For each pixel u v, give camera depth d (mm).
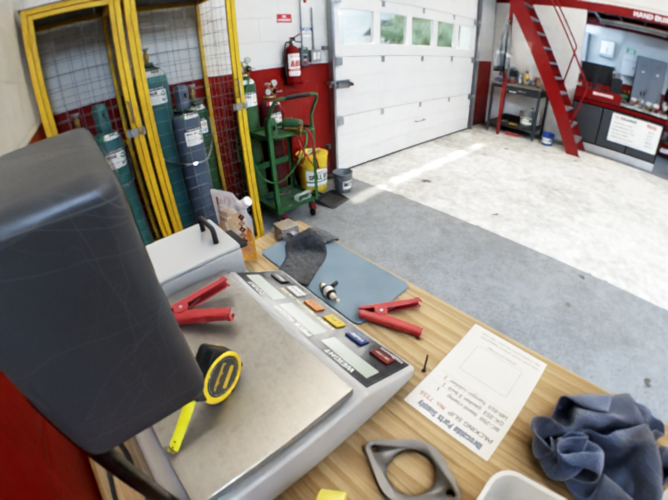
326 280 648
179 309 412
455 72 4471
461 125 5167
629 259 2093
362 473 340
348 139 3489
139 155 1606
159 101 1806
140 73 1443
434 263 2165
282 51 2588
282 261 704
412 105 4045
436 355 489
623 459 280
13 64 796
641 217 2666
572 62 4268
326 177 3131
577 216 2687
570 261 2117
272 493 290
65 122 1635
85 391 82
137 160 1949
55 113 1567
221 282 455
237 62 1789
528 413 387
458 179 3395
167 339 100
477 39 4561
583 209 2806
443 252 2269
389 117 3821
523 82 5027
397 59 3524
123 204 78
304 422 304
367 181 3360
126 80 1399
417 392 434
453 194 3075
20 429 211
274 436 290
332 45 2772
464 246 2325
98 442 89
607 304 1719
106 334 83
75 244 69
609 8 3447
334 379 349
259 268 690
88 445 87
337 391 335
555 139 5026
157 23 1816
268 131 2140
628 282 1871
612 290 1821
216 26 2114
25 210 59
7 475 147
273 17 2389
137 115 1513
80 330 76
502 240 2378
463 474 328
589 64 4150
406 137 4210
